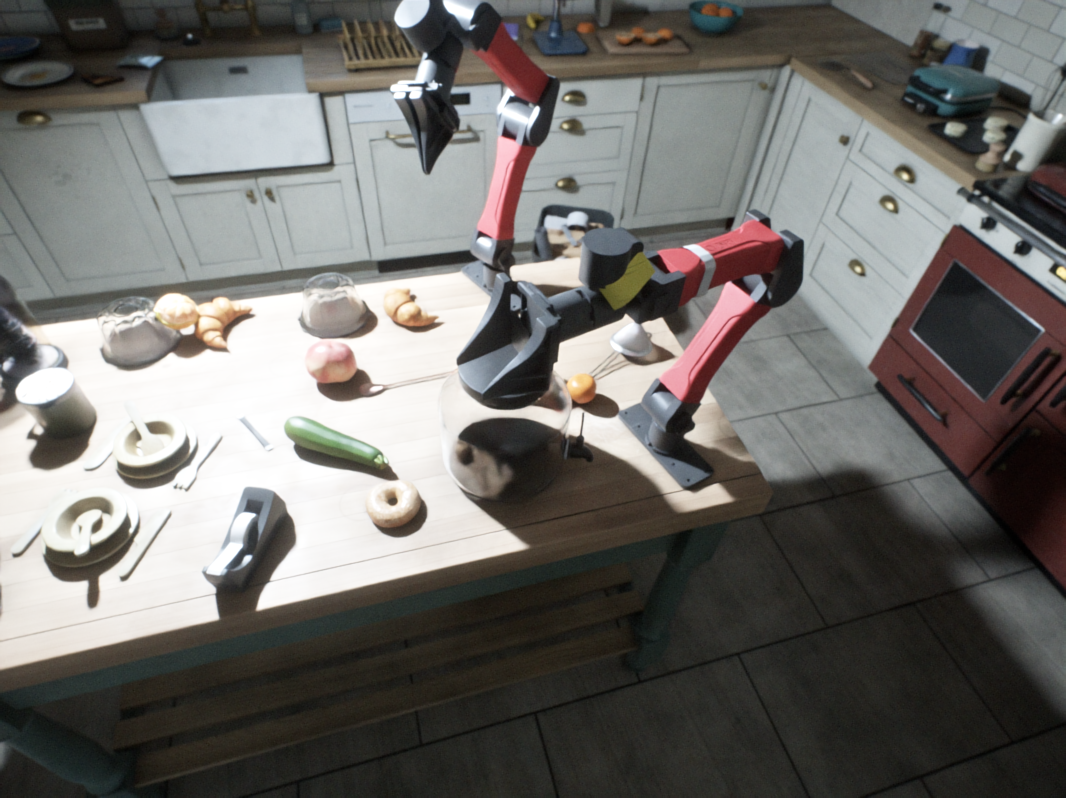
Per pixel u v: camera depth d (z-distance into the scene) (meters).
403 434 1.152
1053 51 2.258
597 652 1.599
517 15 2.842
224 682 1.507
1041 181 1.868
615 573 1.751
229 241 2.615
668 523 1.076
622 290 0.744
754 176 3.050
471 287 1.462
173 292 2.761
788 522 2.141
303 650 1.567
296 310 1.377
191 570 0.952
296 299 1.402
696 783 1.592
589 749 1.634
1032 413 1.898
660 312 0.806
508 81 1.141
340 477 1.081
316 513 1.030
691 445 1.167
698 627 1.872
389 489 1.044
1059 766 1.660
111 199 2.371
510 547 1.004
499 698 1.709
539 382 0.759
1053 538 1.898
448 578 1.001
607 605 1.686
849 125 2.448
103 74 2.191
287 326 1.340
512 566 1.032
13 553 0.953
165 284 2.725
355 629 1.609
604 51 2.583
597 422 1.195
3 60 2.234
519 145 1.228
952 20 2.599
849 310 2.627
